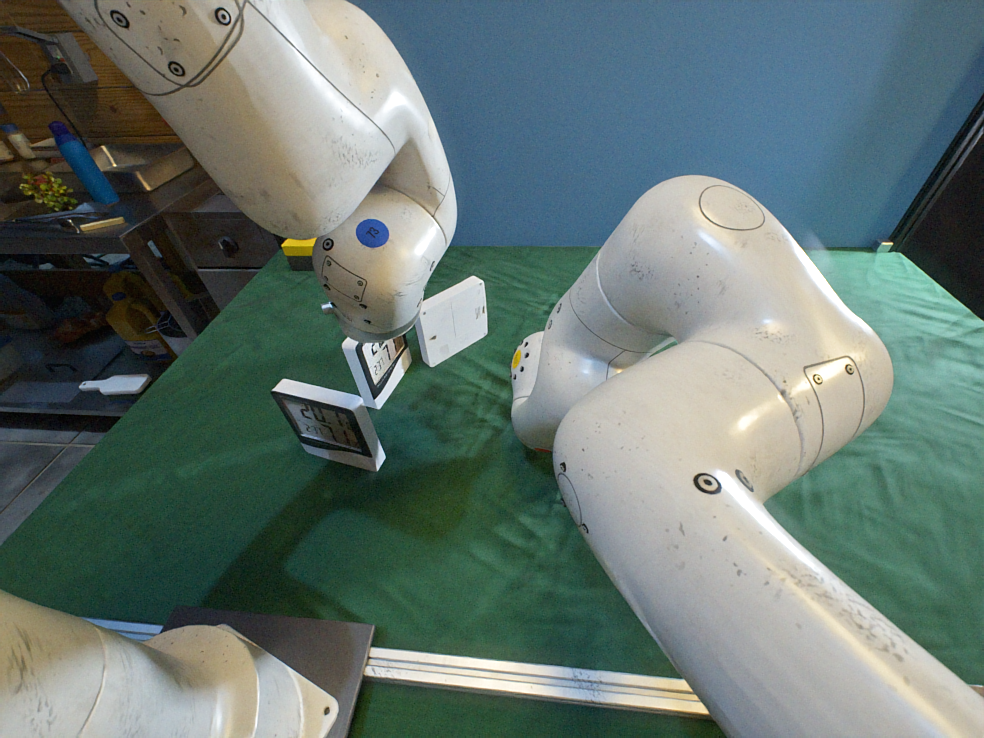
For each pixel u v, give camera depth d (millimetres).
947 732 83
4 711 140
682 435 148
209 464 496
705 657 119
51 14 1249
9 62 1348
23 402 1594
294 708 291
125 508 459
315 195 207
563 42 613
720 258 197
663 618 132
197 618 352
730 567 114
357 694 312
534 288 732
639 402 163
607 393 176
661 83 636
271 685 270
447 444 500
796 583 106
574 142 703
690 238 204
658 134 683
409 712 321
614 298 250
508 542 412
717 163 705
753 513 123
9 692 141
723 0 566
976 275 1057
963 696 87
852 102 630
